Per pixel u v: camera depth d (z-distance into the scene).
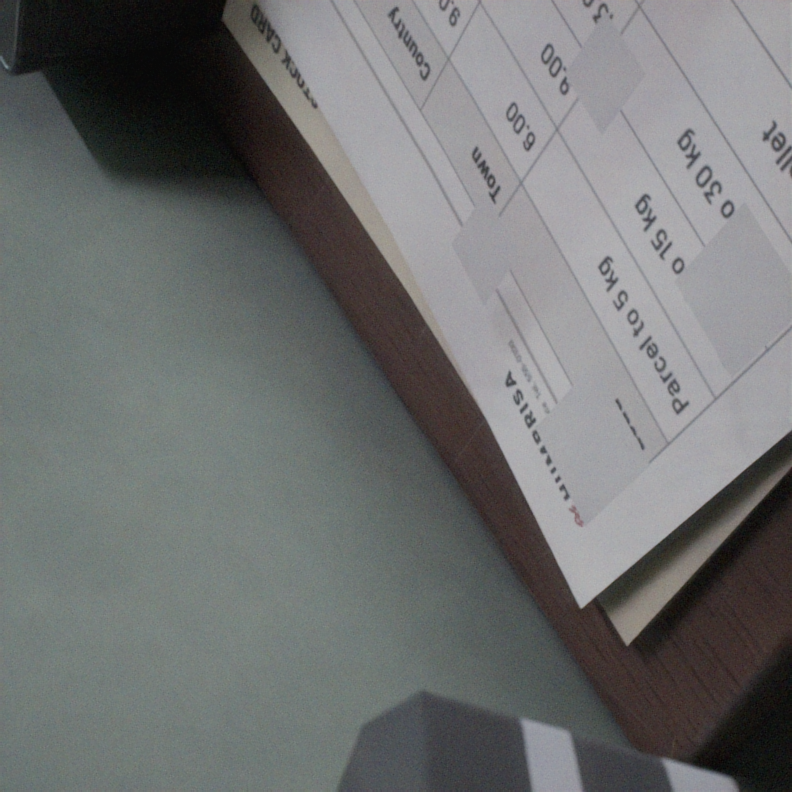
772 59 0.251
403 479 0.389
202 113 0.464
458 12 0.323
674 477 0.295
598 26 0.286
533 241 0.319
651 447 0.300
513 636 0.365
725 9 0.258
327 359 0.409
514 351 0.334
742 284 0.269
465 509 0.387
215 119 0.455
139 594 0.346
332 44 0.369
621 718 0.347
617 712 0.348
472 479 0.377
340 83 0.371
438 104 0.338
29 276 0.402
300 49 0.383
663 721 0.333
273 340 0.409
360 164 0.373
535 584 0.364
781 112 0.252
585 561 0.326
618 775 0.057
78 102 0.453
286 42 0.388
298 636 0.349
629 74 0.282
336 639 0.352
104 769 0.316
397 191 0.362
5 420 0.369
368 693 0.344
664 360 0.291
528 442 0.336
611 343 0.304
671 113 0.275
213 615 0.347
